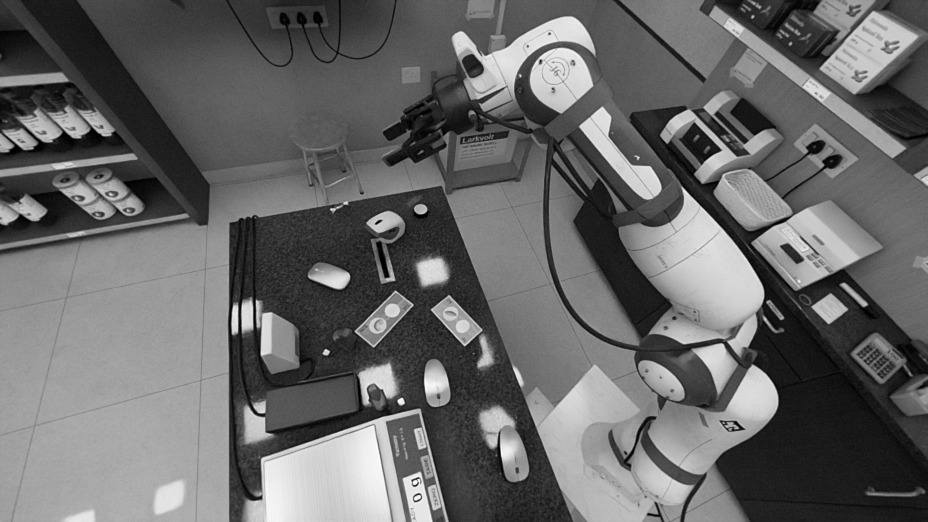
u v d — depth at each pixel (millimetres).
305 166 2134
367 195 2299
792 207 1345
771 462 1348
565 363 1856
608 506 928
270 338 745
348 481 651
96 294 1752
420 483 699
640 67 1881
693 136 1436
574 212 2440
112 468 1396
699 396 463
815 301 1144
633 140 401
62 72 1255
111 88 1430
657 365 478
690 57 1609
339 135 1901
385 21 1777
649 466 657
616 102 2100
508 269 2126
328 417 765
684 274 433
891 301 1136
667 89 1757
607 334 1975
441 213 1152
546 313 1999
